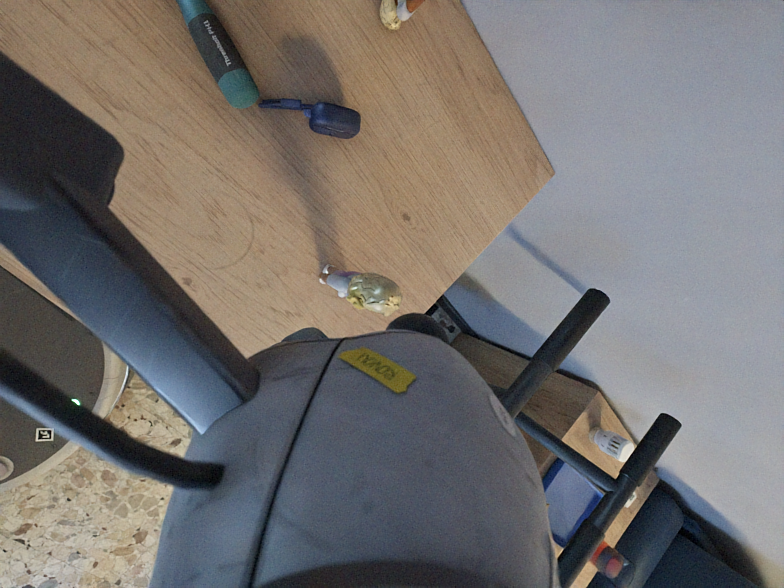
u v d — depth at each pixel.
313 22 0.316
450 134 0.383
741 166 0.299
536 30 0.336
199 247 0.306
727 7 0.237
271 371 0.063
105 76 0.267
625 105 0.329
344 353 0.066
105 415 0.742
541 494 0.065
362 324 0.374
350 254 0.359
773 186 0.293
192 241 0.304
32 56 0.250
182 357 0.055
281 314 0.341
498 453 0.056
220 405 0.057
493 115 0.401
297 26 0.312
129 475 0.963
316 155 0.333
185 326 0.054
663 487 1.037
